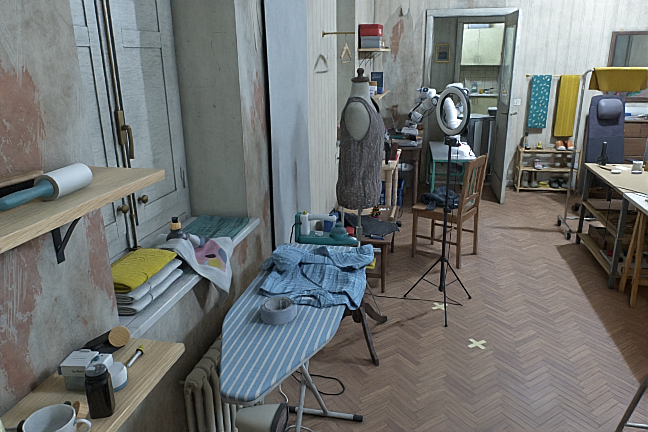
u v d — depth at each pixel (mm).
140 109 1894
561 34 5966
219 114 2195
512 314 3373
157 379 1138
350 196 2650
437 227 5079
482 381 2689
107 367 1086
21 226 748
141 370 1151
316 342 1474
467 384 2666
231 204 2315
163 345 1249
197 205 2354
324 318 1608
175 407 1727
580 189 6286
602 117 5165
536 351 2953
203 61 2139
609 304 3492
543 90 6113
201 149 2264
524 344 3025
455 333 3152
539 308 3448
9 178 891
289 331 1534
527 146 6426
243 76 2177
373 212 4039
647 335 3106
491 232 4920
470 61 10120
